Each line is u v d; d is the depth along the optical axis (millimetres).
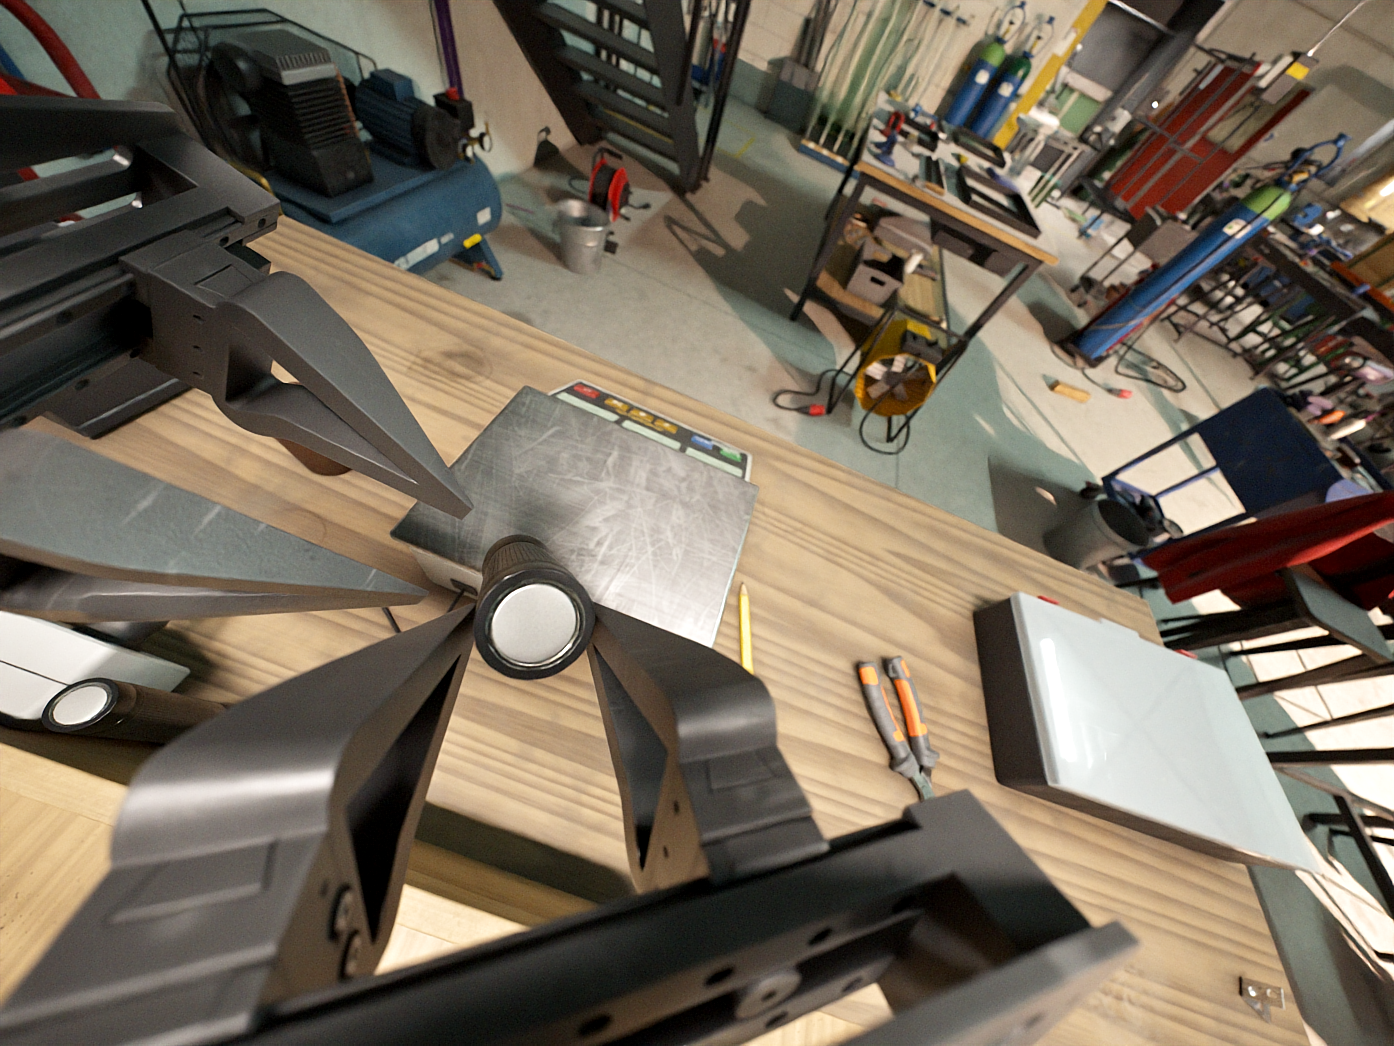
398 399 133
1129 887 476
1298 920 1527
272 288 109
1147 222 3997
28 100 86
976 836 68
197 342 112
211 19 1119
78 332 104
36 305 86
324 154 1270
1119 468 2420
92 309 95
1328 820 1736
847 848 65
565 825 367
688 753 70
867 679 491
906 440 2368
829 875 59
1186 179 5426
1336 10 6298
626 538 401
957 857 64
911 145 2329
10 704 248
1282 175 2612
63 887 319
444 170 1587
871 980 74
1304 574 1499
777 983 58
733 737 73
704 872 58
